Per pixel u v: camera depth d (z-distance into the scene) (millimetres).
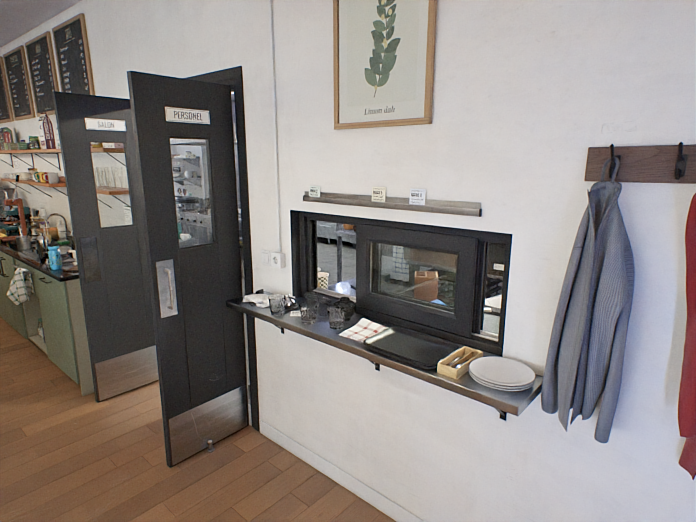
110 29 3293
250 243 2586
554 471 1603
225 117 2453
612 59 1287
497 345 1746
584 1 1310
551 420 1578
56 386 3446
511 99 1486
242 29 2327
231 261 2619
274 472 2491
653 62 1228
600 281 1276
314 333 1959
